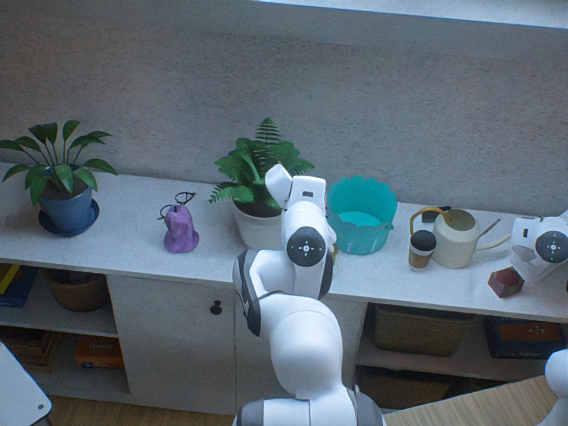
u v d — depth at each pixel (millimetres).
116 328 2040
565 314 1780
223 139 1975
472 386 2123
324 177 2034
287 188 1431
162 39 1771
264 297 1176
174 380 2168
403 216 2003
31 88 1920
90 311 2121
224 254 1875
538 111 1804
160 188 2044
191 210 1986
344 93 1827
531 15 1503
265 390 2154
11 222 1926
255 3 1542
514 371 2032
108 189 2033
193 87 1863
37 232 1904
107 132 2001
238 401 2215
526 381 1836
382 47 1720
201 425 2314
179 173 2082
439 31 1586
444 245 1823
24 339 2401
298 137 1943
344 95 1831
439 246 1839
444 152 1927
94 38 1789
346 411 986
